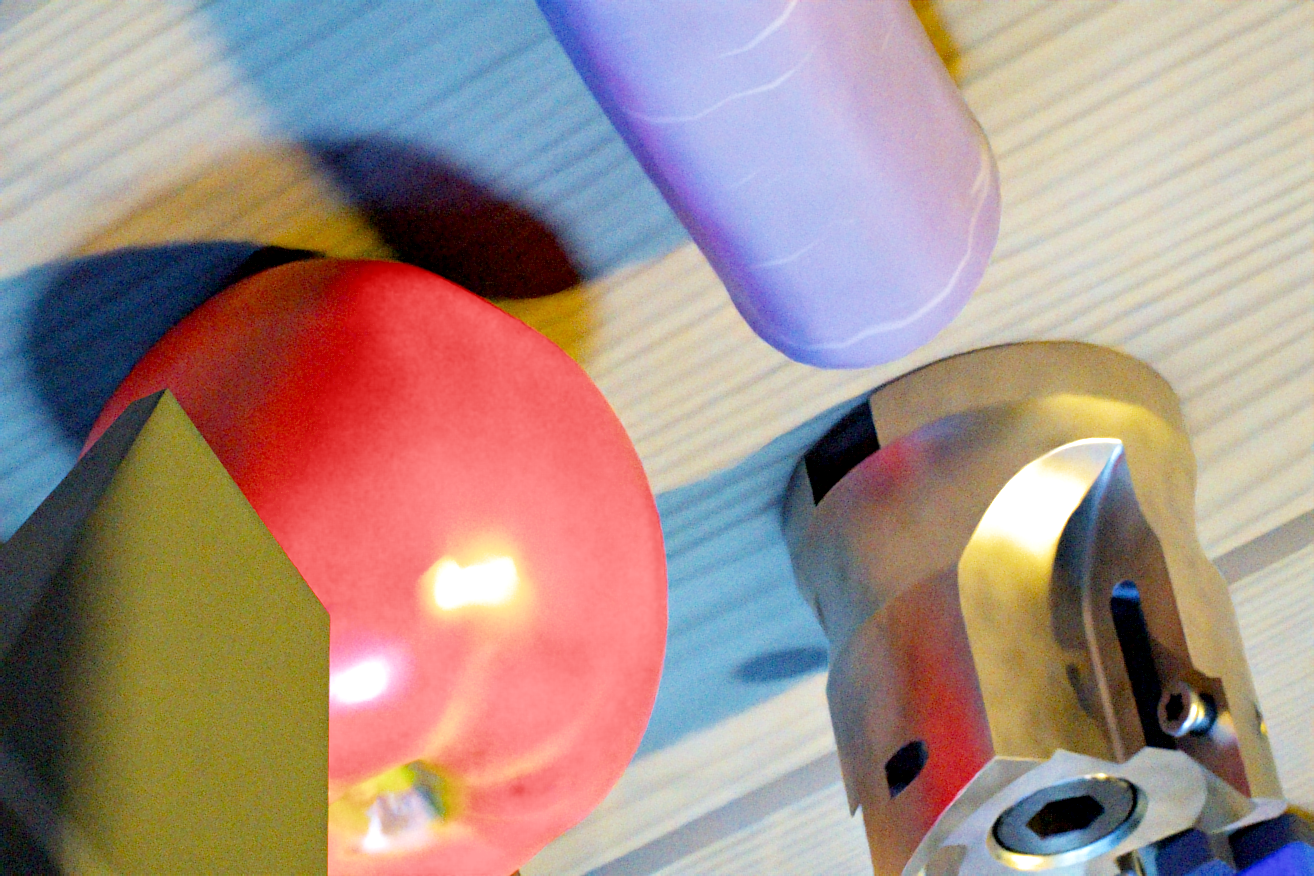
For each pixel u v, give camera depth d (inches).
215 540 4.88
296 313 14.94
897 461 17.24
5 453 16.58
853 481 17.38
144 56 14.75
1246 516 18.86
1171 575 16.89
